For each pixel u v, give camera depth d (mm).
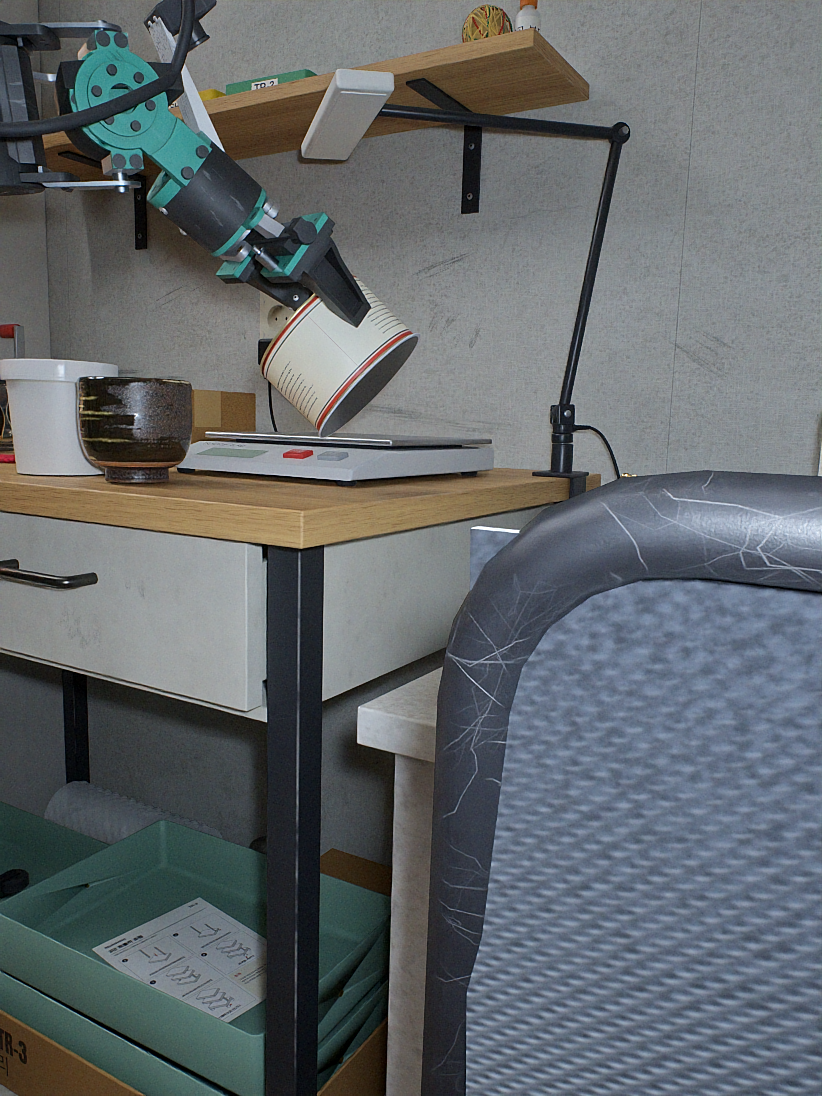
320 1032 846
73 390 748
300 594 605
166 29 516
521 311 1082
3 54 492
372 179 1170
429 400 1165
